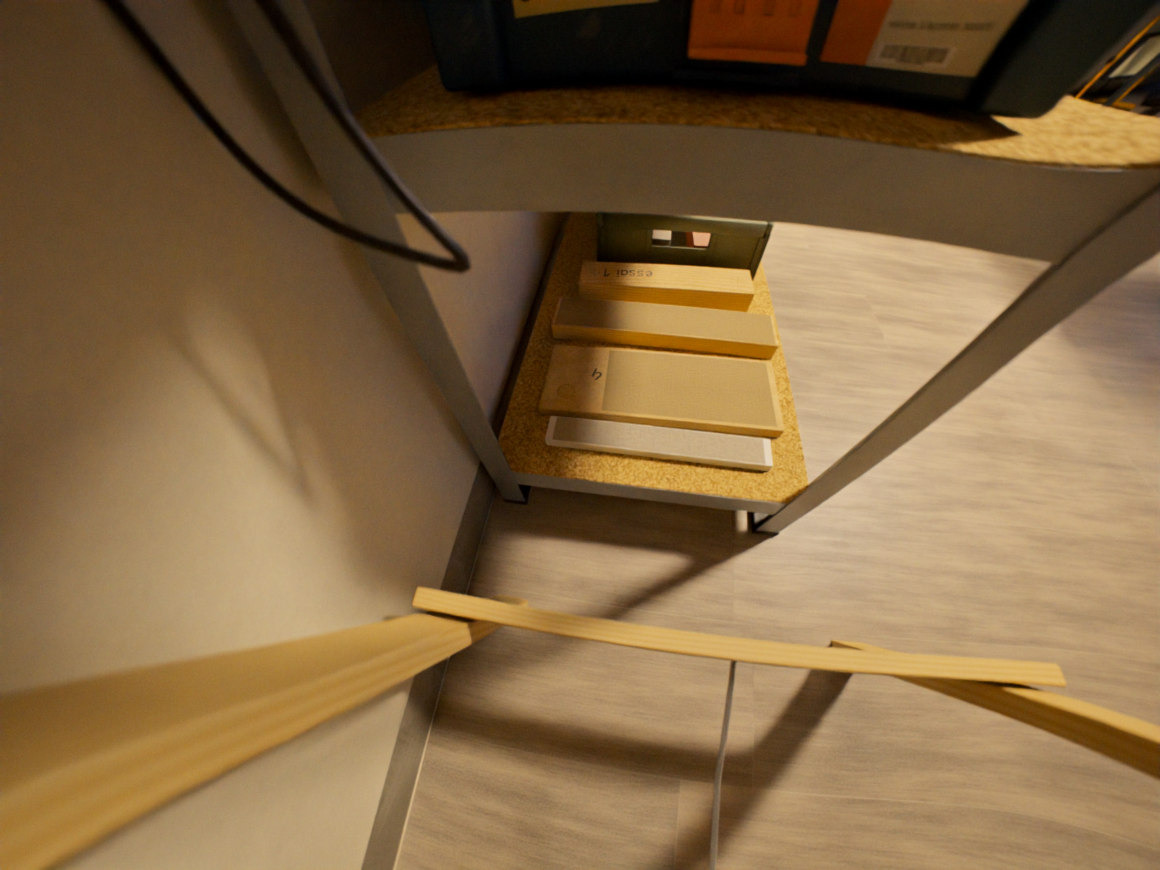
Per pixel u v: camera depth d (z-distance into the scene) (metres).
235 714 0.093
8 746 0.059
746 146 0.140
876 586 0.483
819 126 0.131
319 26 0.170
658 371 0.534
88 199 0.102
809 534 0.530
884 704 0.408
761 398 0.498
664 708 0.431
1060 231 0.133
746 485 0.452
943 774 0.360
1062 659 0.404
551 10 0.139
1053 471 0.546
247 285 0.167
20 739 0.061
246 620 0.184
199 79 0.124
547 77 0.164
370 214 0.192
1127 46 1.487
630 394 0.515
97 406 0.113
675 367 0.536
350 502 0.264
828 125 0.132
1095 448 0.561
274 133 0.162
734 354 0.565
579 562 0.534
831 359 0.706
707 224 0.577
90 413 0.112
